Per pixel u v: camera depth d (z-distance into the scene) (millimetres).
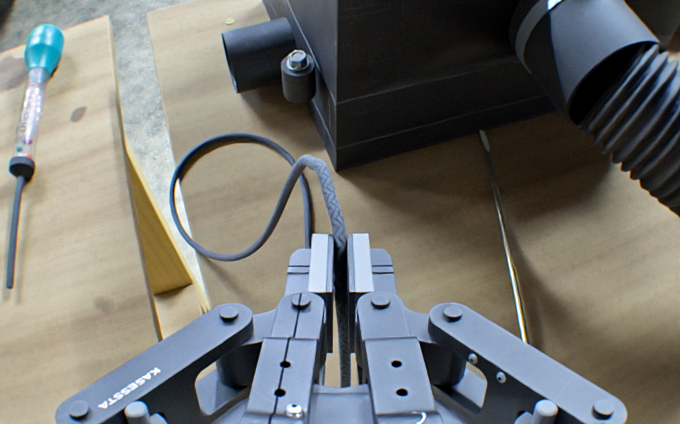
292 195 400
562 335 348
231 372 143
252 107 441
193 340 133
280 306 147
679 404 320
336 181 406
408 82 351
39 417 367
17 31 1762
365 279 161
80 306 415
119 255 439
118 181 476
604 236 386
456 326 139
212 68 463
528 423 116
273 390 111
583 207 398
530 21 307
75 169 482
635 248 381
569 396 113
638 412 319
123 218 457
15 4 1851
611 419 105
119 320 411
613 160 306
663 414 317
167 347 130
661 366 334
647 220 393
